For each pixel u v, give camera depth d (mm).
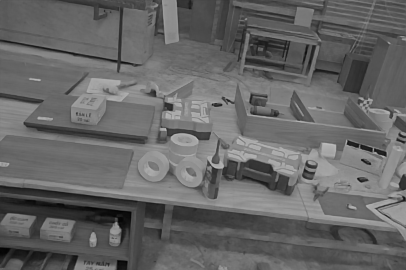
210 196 1712
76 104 2023
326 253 2605
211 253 2448
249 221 2793
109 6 5269
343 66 6246
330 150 2192
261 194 1816
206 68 6064
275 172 1808
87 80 2815
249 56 6528
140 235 2244
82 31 5455
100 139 2063
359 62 5835
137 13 5263
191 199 1701
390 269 2555
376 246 2556
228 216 2809
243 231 2496
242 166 1852
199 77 5608
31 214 2045
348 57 6070
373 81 5476
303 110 2554
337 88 6124
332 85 6234
